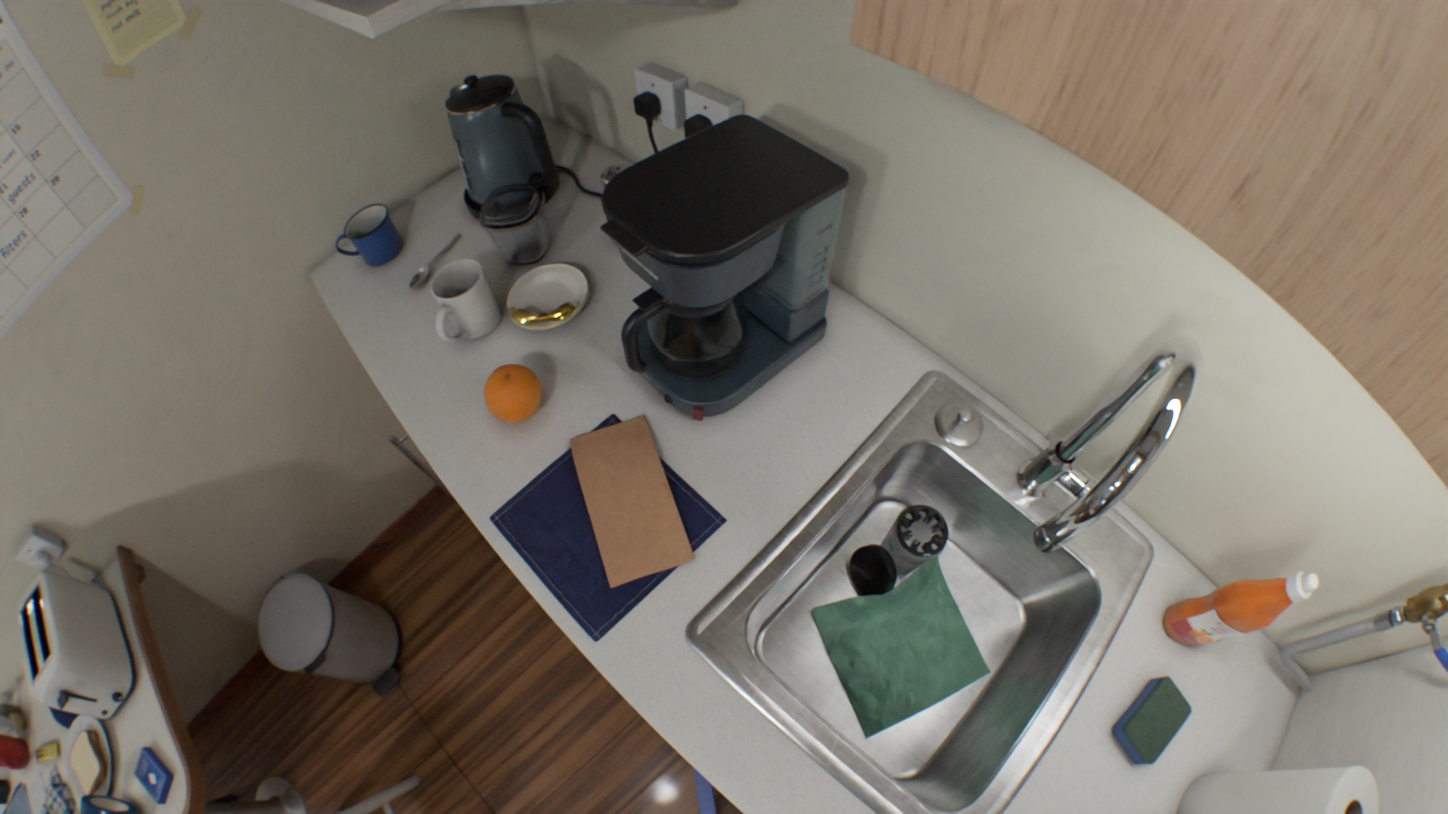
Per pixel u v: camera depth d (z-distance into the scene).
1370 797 0.234
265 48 0.566
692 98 0.700
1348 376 0.308
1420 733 0.243
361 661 1.225
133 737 0.599
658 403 0.723
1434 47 0.050
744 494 0.662
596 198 0.927
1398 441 0.282
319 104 0.700
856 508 0.716
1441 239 0.078
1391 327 0.108
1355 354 0.126
